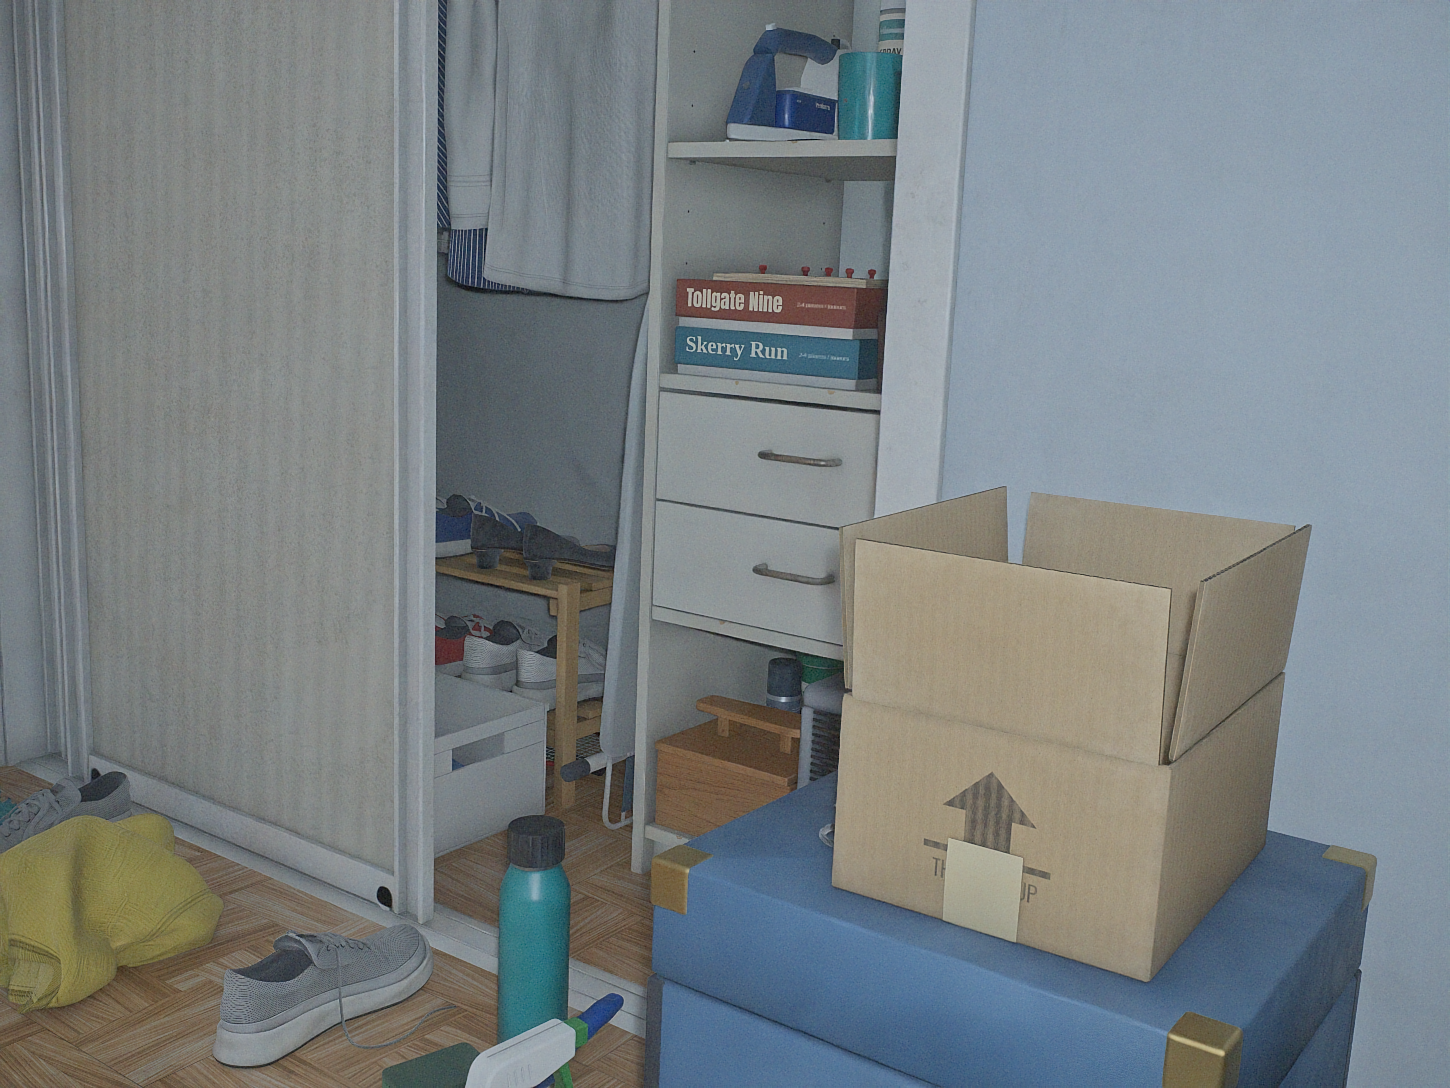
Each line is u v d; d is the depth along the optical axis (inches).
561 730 85.18
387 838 71.09
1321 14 40.67
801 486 68.36
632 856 77.52
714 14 71.91
